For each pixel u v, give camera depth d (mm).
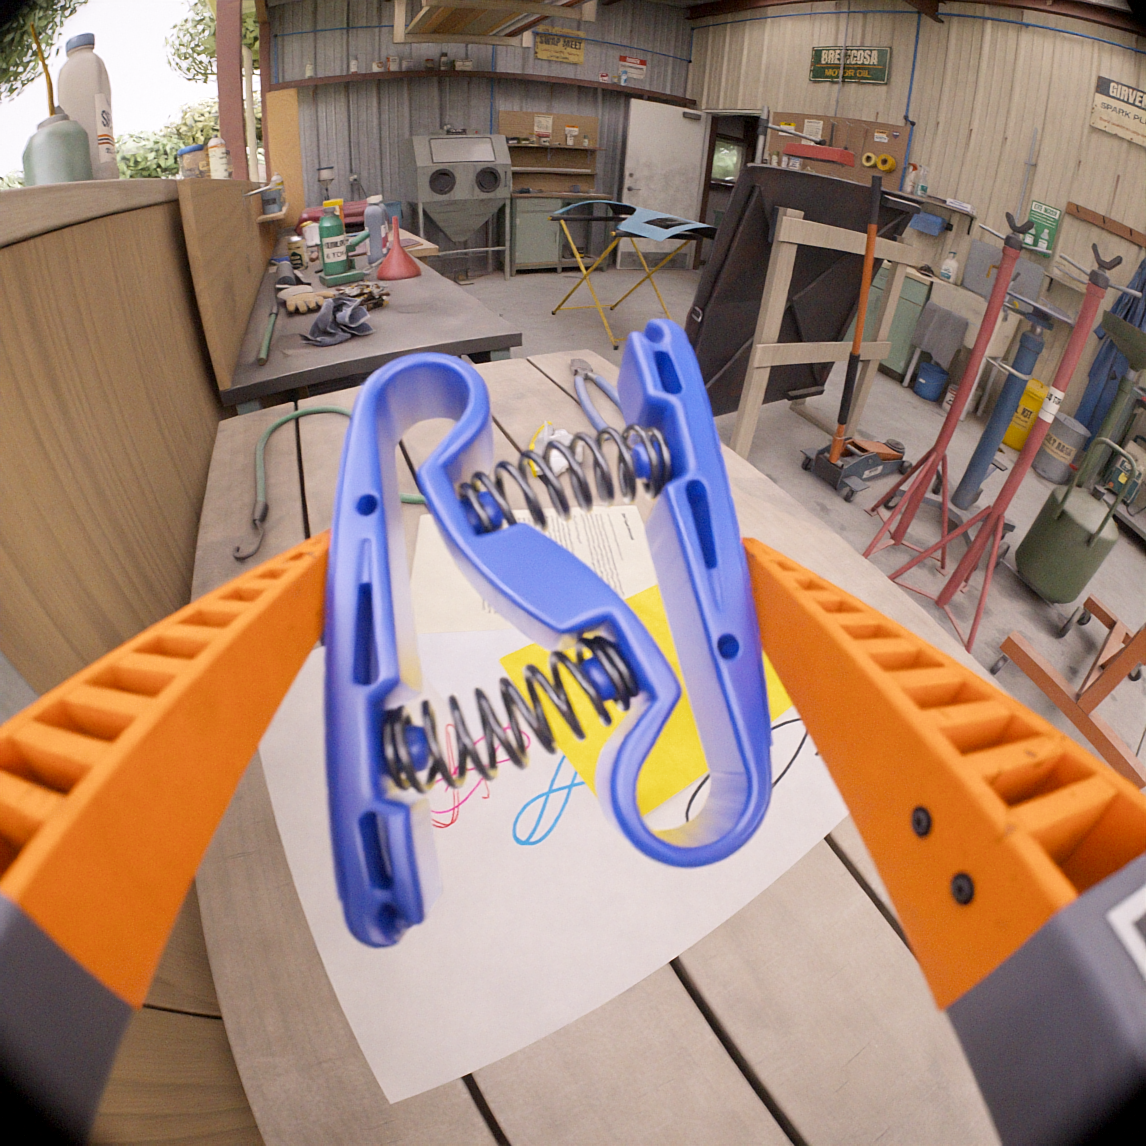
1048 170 2036
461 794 287
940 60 2247
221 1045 179
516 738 94
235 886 223
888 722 51
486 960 216
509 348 936
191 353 629
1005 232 2570
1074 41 1264
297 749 296
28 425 204
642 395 107
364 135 3751
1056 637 1537
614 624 88
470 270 5174
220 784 51
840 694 62
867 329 3507
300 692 329
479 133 3957
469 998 199
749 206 1485
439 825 271
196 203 538
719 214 4286
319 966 200
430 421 629
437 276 1298
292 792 274
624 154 4980
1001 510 1305
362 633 86
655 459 102
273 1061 154
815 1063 169
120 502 338
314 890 231
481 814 279
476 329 919
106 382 329
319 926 216
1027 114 1935
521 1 2313
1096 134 1568
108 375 334
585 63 4066
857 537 1927
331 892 232
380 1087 156
